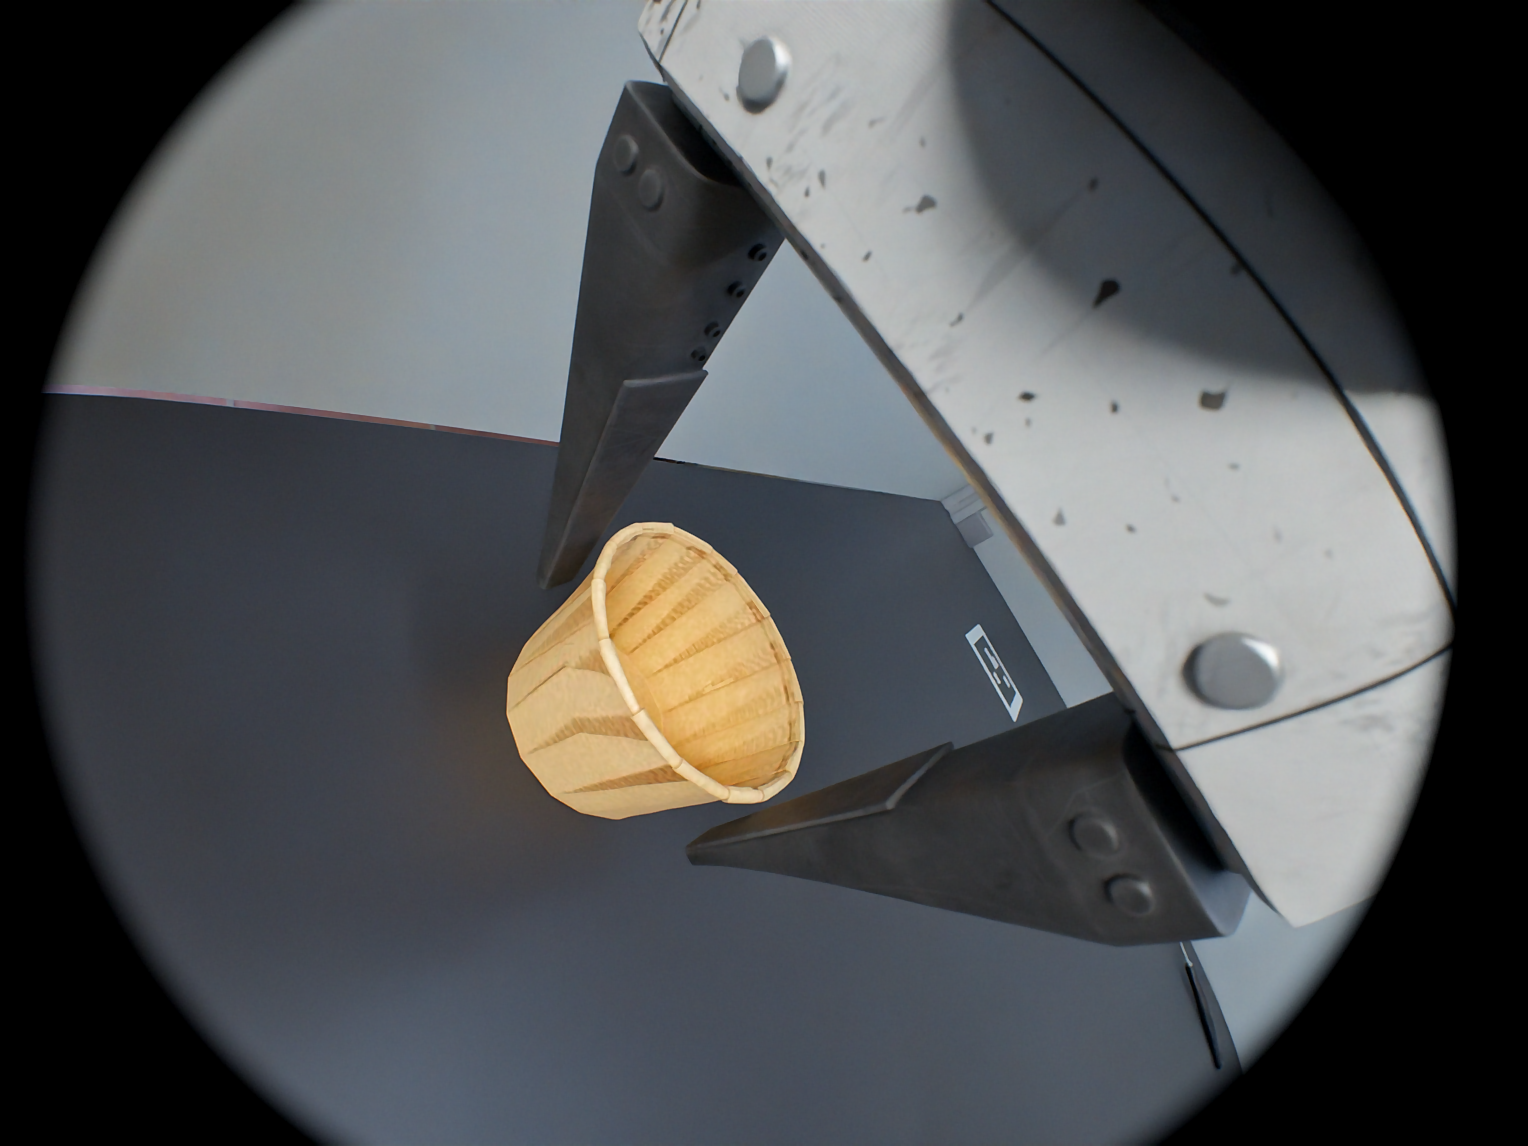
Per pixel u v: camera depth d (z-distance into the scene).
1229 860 0.052
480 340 0.156
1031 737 0.072
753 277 0.088
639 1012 0.133
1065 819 0.058
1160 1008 0.490
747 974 0.163
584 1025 0.121
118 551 0.097
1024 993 0.290
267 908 0.090
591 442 0.107
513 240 0.132
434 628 0.145
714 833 0.133
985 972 0.270
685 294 0.083
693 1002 0.145
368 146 0.096
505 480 0.192
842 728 0.284
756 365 0.244
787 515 0.372
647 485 0.259
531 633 0.168
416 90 0.092
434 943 0.108
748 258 0.083
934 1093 0.195
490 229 0.127
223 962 0.081
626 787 0.136
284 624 0.117
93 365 0.099
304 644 0.118
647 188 0.072
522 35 0.092
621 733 0.125
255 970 0.084
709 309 0.089
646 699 0.190
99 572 0.093
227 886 0.087
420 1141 0.086
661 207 0.073
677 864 0.166
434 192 0.112
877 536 0.514
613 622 0.184
